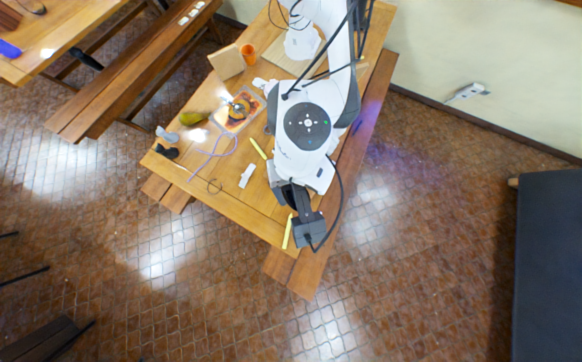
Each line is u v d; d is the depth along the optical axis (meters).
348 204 1.369
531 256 1.107
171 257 1.244
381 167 1.471
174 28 1.421
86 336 1.095
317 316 1.131
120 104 1.231
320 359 1.062
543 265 1.044
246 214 0.674
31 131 1.578
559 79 1.062
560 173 1.160
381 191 1.403
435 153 1.515
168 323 1.117
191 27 1.478
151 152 0.759
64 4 1.091
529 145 1.531
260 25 1.031
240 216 0.671
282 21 1.043
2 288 1.180
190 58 1.878
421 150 1.525
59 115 1.143
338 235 1.294
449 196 1.391
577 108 1.142
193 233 1.296
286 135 0.234
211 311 1.139
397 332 1.105
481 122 1.564
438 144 1.544
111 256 1.244
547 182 1.194
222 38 1.980
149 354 1.067
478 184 1.424
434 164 1.482
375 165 1.478
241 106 0.816
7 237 1.285
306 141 0.229
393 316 1.132
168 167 0.737
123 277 1.201
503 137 1.568
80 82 1.765
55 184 1.416
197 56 1.887
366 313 1.137
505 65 1.131
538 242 1.105
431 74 1.416
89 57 1.359
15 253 1.249
